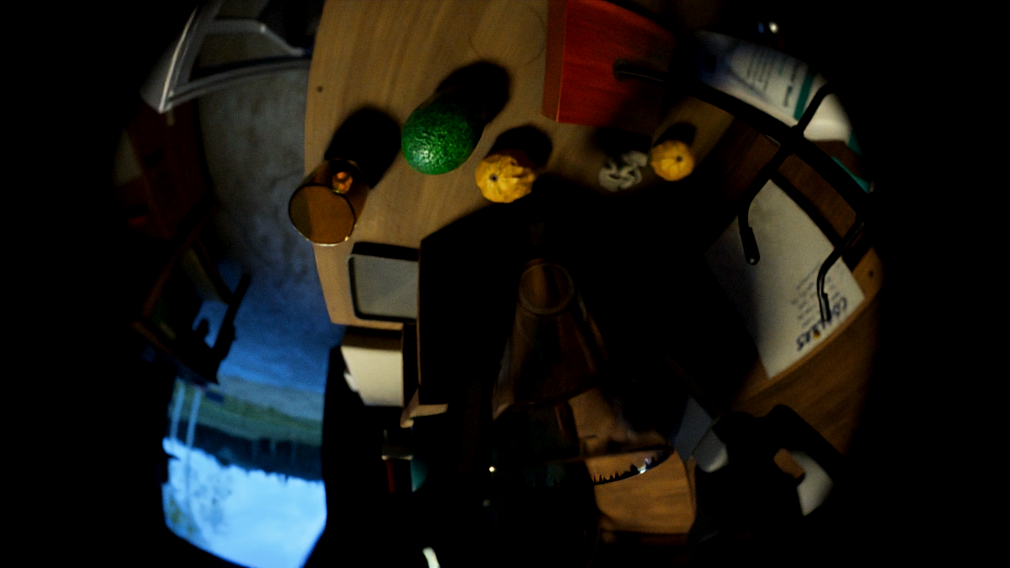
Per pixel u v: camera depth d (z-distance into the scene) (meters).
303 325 1.798
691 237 0.309
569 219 0.310
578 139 0.241
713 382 0.224
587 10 0.090
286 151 0.691
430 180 0.263
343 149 0.202
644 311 0.398
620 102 0.165
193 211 0.495
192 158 0.378
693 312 0.299
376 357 0.542
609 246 0.421
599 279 0.521
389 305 0.448
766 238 0.162
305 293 1.465
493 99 0.194
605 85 0.151
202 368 0.616
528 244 0.384
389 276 0.381
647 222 0.378
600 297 0.512
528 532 0.145
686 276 0.318
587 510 0.204
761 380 0.150
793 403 0.098
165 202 0.281
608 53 0.123
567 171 0.279
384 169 0.237
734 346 0.218
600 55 0.126
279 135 0.619
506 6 0.110
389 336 0.569
